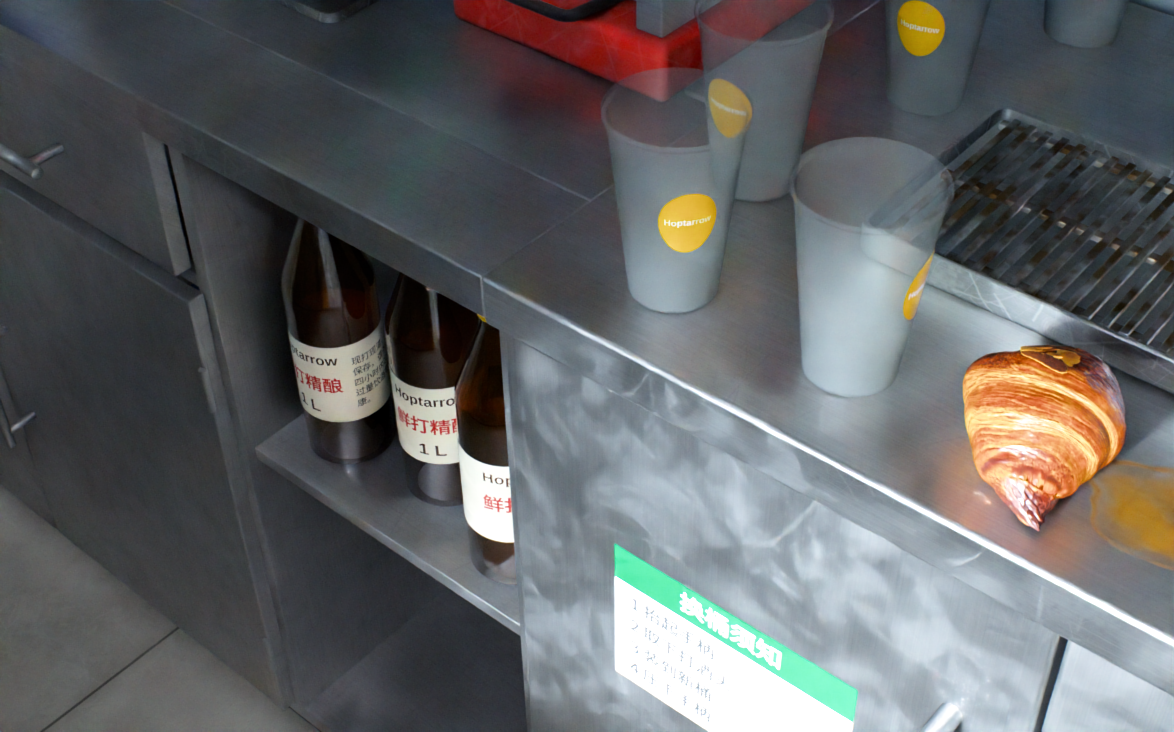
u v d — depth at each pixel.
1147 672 0.801
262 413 1.478
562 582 1.172
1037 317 0.950
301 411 1.522
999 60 1.210
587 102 1.176
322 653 1.725
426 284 1.065
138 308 1.433
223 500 1.534
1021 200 1.028
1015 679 0.888
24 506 2.159
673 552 1.053
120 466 1.678
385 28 1.271
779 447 0.905
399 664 1.786
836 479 0.886
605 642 1.176
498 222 1.062
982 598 0.871
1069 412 0.824
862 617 0.952
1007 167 1.058
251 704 1.896
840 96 1.175
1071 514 0.845
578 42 1.192
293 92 1.198
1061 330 0.943
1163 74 1.190
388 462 1.470
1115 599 0.800
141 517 1.717
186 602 1.763
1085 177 1.080
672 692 1.148
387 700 1.748
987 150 1.074
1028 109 1.156
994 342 0.956
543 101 1.179
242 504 1.529
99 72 1.230
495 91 1.192
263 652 1.681
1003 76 1.192
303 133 1.154
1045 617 0.831
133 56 1.248
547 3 1.157
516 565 1.247
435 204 1.080
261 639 1.664
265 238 1.382
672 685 1.143
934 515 0.849
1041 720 0.910
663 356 0.953
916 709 0.964
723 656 1.077
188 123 1.170
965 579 0.857
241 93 1.199
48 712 1.892
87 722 1.879
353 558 1.695
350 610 1.732
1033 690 0.882
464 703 1.743
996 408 0.837
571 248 1.038
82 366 1.602
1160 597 0.800
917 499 0.857
